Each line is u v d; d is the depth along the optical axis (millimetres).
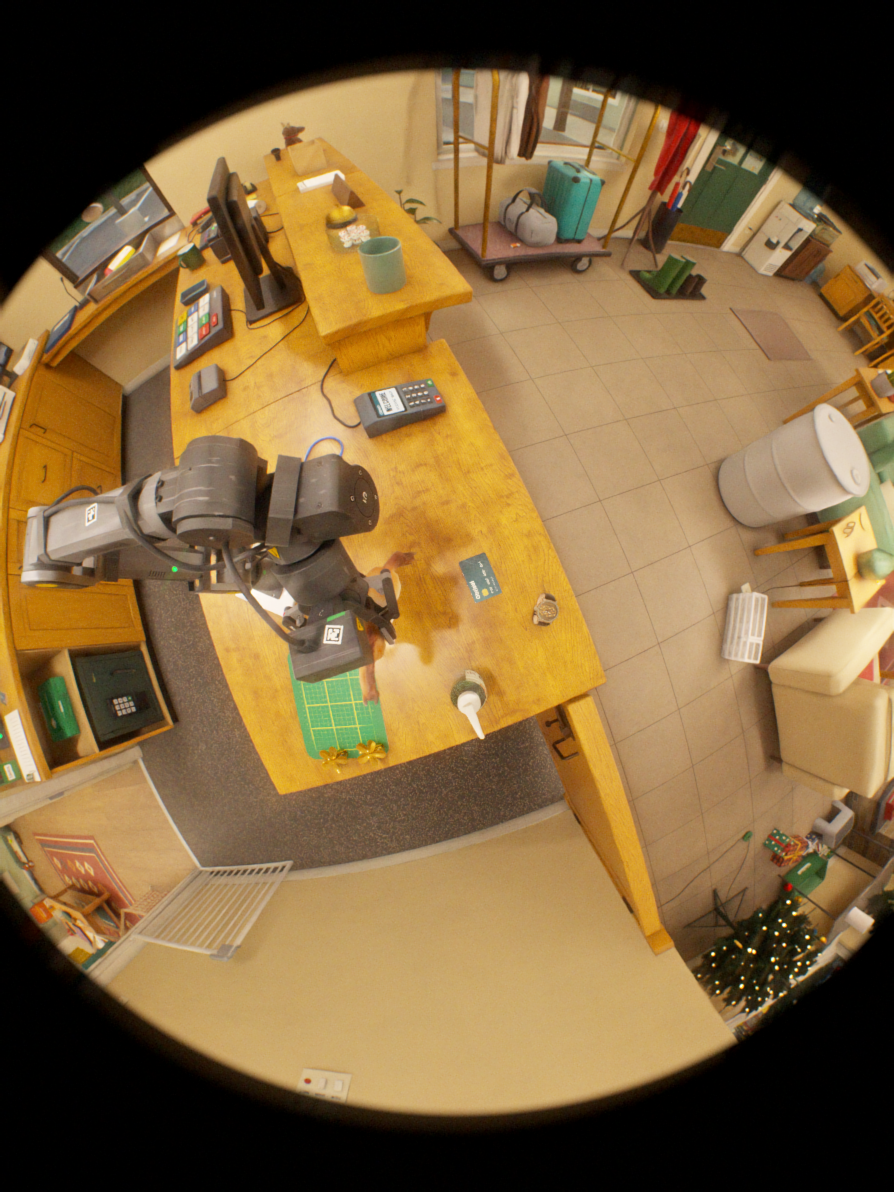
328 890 1224
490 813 1464
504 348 1613
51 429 910
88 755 864
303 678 261
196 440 175
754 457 1244
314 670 259
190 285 676
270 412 636
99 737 928
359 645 265
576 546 1544
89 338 1008
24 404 696
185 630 1513
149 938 672
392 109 522
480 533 620
